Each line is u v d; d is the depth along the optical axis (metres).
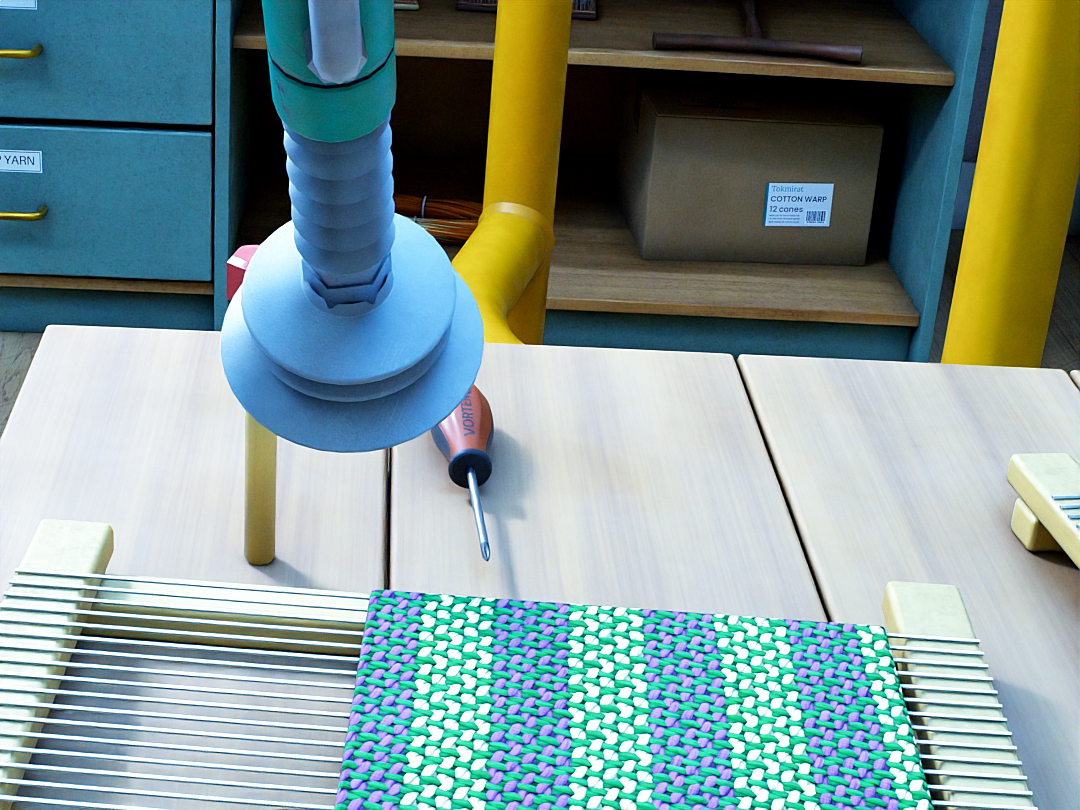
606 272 2.826
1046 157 1.474
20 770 0.593
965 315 1.553
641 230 2.884
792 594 0.759
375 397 0.319
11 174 2.623
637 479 0.838
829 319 2.751
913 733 0.678
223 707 0.616
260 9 2.703
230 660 0.697
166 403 0.879
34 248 2.671
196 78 2.569
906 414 0.912
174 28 2.538
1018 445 0.889
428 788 0.580
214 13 2.575
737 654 0.655
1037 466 0.802
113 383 0.895
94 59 2.554
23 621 0.653
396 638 0.653
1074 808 0.643
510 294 1.992
